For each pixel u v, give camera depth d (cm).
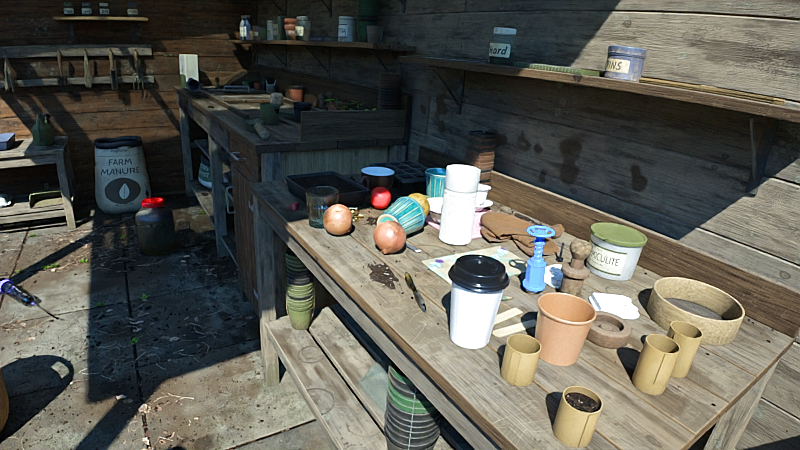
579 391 55.8
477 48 146.2
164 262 259.4
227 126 188.3
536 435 55.1
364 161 183.6
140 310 211.7
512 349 62.4
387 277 91.3
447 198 106.6
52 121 306.4
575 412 51.8
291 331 156.4
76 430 140.9
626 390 63.7
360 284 88.6
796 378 80.7
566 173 124.2
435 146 173.5
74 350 178.9
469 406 60.1
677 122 95.8
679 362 65.7
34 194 286.3
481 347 71.7
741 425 84.8
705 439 98.6
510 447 54.0
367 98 205.7
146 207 255.3
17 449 129.3
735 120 85.3
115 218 315.9
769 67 78.1
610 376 66.9
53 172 318.1
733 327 74.6
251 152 166.7
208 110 224.2
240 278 217.2
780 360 83.2
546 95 125.7
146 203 254.7
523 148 136.2
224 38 351.0
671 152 98.2
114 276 239.2
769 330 81.0
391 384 96.2
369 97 204.1
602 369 68.3
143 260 259.5
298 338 153.0
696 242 96.1
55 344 180.8
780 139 78.6
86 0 291.3
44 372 164.4
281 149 159.2
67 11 277.9
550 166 128.6
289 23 249.7
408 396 93.2
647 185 104.4
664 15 93.9
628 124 106.1
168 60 335.2
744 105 68.3
